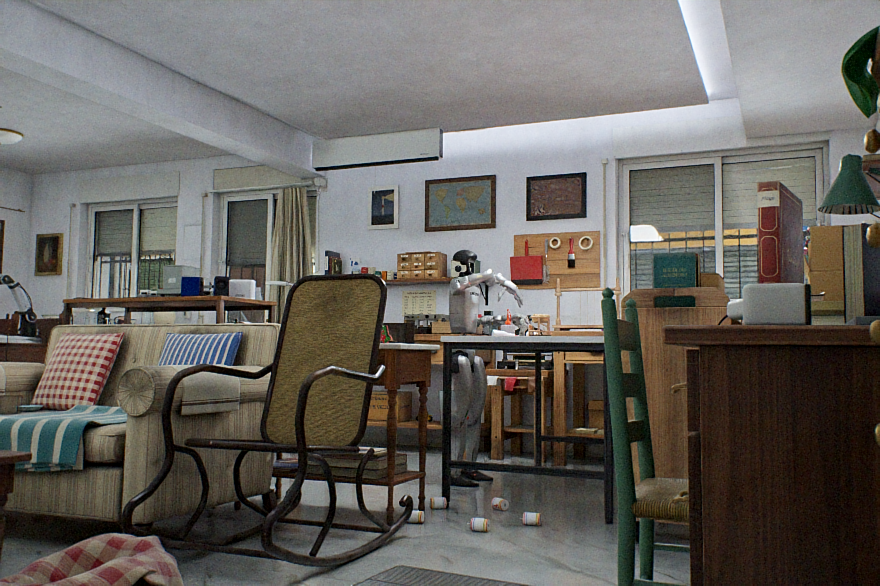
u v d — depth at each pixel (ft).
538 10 13.285
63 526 10.987
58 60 14.524
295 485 8.222
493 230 20.631
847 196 6.520
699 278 10.854
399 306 21.514
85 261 26.479
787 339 3.691
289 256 22.567
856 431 3.613
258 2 13.129
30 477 9.801
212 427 10.157
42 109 19.932
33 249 27.003
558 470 11.809
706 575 3.808
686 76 16.324
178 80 17.337
